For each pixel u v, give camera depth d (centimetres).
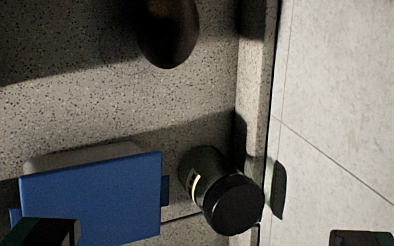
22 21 47.7
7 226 55.6
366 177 46.1
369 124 44.6
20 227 13.5
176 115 59.1
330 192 51.2
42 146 53.5
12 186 53.9
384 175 44.1
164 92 57.1
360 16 43.3
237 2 56.5
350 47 45.0
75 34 50.2
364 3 42.7
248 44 56.6
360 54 44.1
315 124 51.3
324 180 51.7
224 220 55.5
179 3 46.9
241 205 55.7
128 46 53.1
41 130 52.8
